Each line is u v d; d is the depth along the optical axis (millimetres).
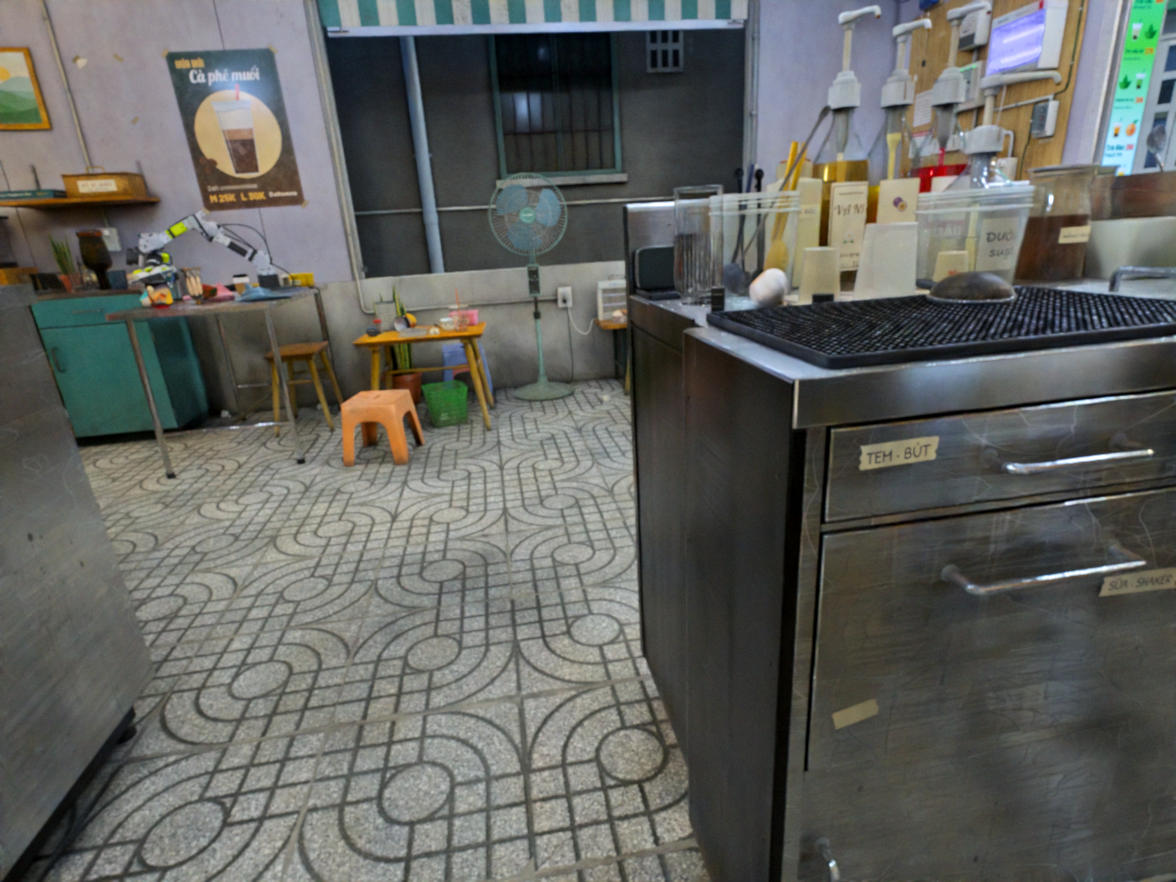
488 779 1156
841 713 567
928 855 664
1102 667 603
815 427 476
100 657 1179
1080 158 2723
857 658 550
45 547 1072
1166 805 733
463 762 1197
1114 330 503
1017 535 535
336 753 1237
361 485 2593
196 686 1454
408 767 1194
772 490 512
